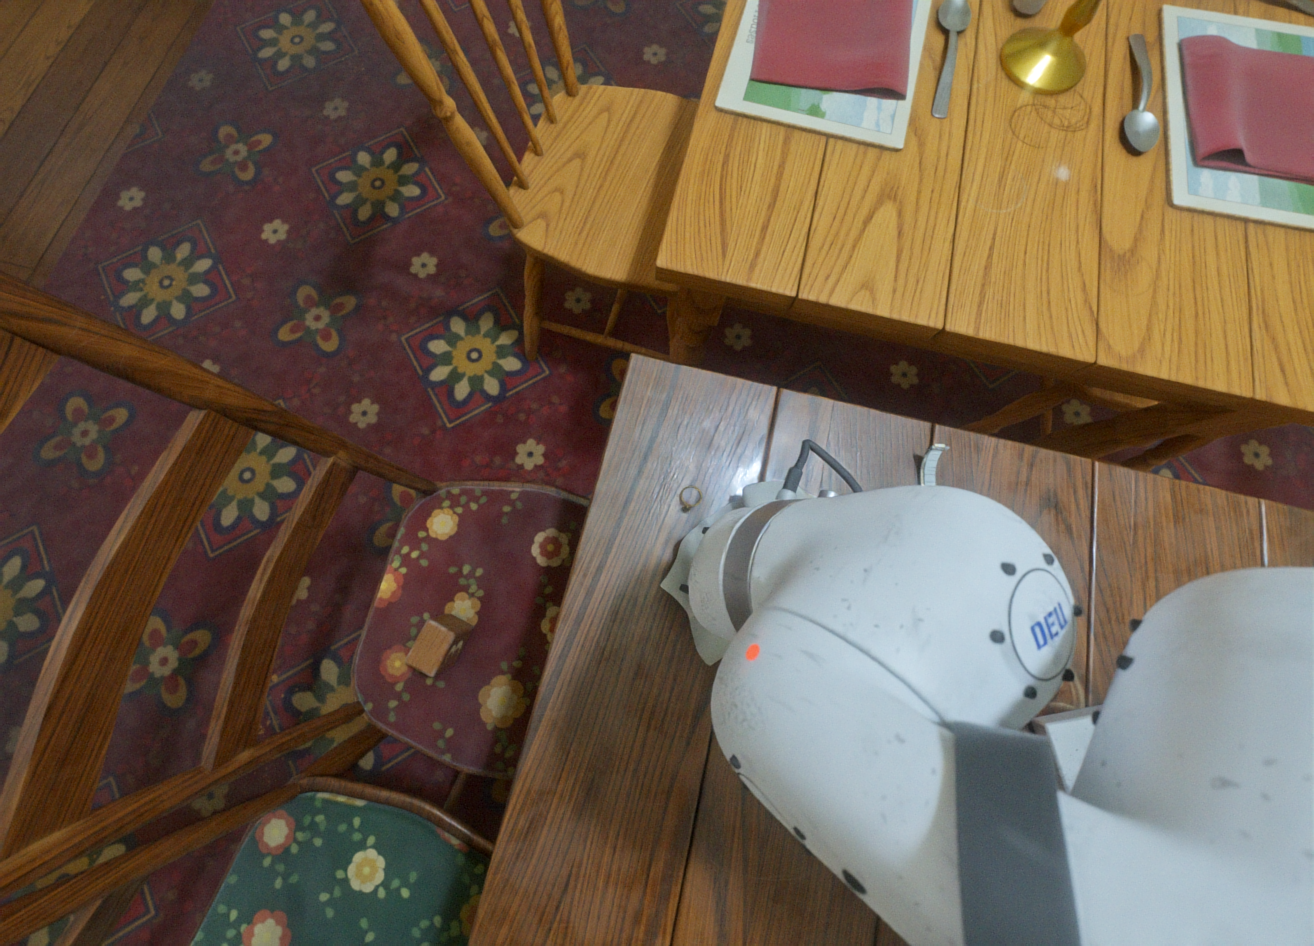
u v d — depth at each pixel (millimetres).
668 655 403
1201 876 75
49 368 296
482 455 1201
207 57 1494
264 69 1483
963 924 83
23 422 1218
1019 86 543
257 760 494
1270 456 1205
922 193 510
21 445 1204
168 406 1229
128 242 1340
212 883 989
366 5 487
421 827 621
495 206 1370
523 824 374
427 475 1188
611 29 1524
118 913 457
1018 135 527
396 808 632
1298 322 475
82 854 354
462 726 647
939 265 490
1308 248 495
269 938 592
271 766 1039
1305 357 467
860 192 510
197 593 1122
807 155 521
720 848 370
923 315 476
